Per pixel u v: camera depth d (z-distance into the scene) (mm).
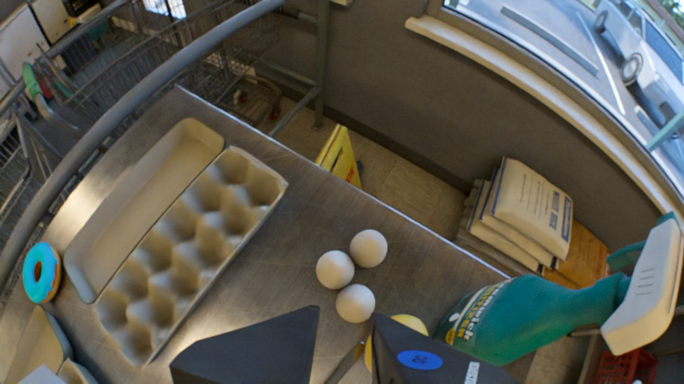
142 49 1889
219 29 572
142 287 279
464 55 859
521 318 170
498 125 992
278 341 59
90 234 290
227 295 295
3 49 1283
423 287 318
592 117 729
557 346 1019
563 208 863
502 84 851
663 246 76
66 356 192
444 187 1435
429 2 831
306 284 311
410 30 903
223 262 292
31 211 310
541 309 156
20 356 164
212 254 312
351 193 372
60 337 202
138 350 232
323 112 1578
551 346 1022
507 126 967
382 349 68
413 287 317
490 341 185
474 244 1077
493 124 1004
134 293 265
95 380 199
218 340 52
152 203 335
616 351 76
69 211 314
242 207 325
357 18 979
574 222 961
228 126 412
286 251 328
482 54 785
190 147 385
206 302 288
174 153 378
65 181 371
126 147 380
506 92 864
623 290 94
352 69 1214
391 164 1476
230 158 349
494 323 193
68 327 232
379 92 1238
